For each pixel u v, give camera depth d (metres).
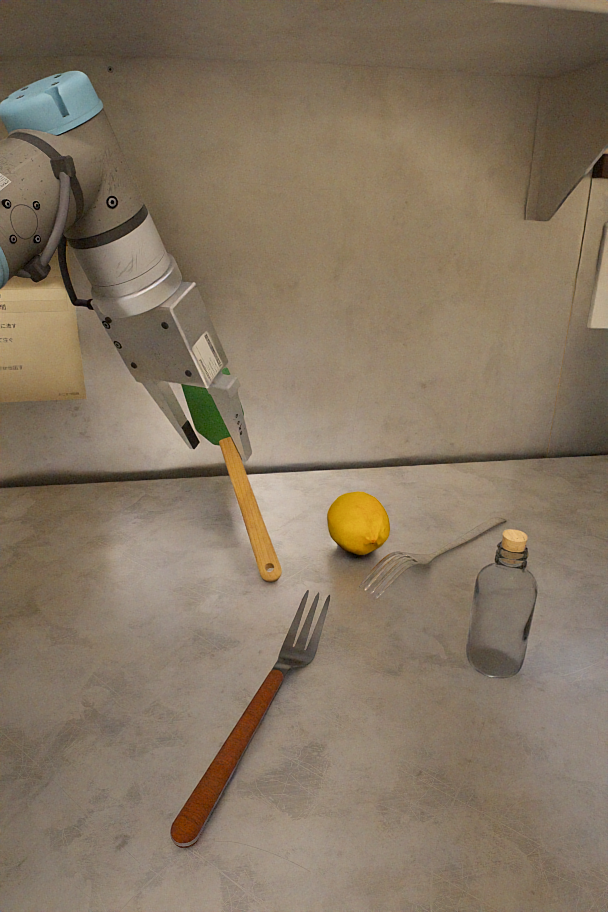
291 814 0.312
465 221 0.650
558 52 0.504
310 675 0.407
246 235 0.622
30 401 0.653
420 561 0.513
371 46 0.504
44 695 0.386
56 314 0.622
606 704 0.383
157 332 0.481
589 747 0.351
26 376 0.641
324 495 0.659
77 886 0.274
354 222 0.633
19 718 0.368
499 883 0.278
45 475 0.687
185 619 0.461
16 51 0.513
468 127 0.614
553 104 0.606
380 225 0.639
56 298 0.616
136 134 0.571
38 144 0.359
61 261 0.490
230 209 0.610
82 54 0.530
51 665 0.412
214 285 0.636
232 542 0.567
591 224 0.672
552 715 0.375
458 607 0.478
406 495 0.661
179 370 0.507
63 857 0.287
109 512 0.618
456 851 0.293
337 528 0.529
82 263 0.438
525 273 0.683
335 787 0.327
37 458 0.678
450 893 0.274
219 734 0.360
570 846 0.295
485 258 0.669
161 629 0.449
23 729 0.360
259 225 0.620
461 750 0.350
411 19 0.426
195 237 0.615
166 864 0.286
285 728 0.365
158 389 0.567
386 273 0.659
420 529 0.592
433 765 0.341
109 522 0.599
